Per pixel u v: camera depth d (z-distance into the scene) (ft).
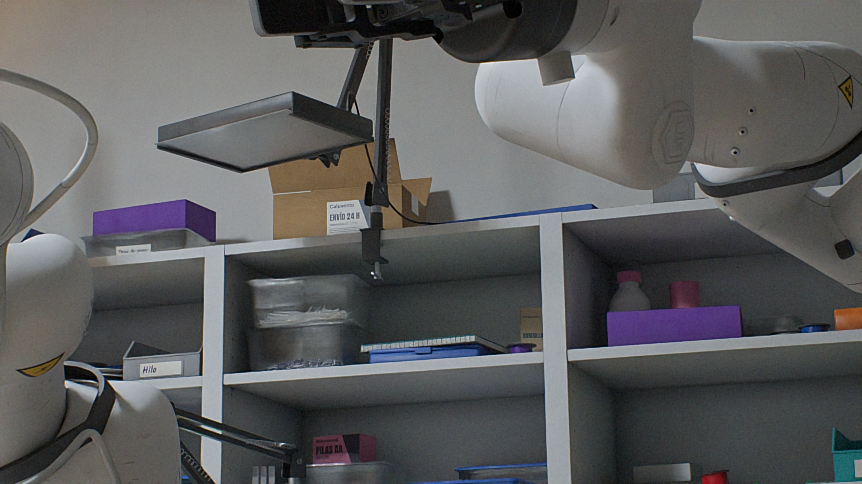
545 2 2.837
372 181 9.626
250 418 9.577
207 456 9.189
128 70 11.376
